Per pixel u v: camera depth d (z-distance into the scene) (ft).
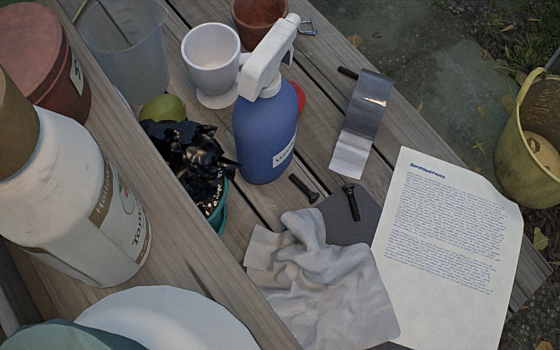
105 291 1.019
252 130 1.849
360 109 2.175
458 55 5.805
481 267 2.185
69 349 0.273
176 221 1.080
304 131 2.420
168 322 0.430
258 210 2.271
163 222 1.079
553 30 6.008
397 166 2.361
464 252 2.210
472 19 6.030
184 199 1.099
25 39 0.953
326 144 2.397
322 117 2.451
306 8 2.708
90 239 0.761
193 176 1.581
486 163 5.276
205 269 1.043
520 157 4.490
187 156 1.589
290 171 2.342
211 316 0.505
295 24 1.644
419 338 2.052
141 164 1.128
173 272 1.039
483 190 2.324
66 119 0.703
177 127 1.651
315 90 2.507
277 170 2.213
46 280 1.022
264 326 1.002
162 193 1.103
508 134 4.730
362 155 2.273
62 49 0.964
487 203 2.297
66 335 0.276
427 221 2.263
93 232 0.755
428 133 2.433
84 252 0.780
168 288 0.548
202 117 2.439
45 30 0.961
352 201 2.236
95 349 0.274
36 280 1.021
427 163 2.370
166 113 2.229
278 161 2.124
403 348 2.038
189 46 2.224
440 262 2.184
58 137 0.640
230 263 1.049
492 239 2.235
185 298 0.519
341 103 2.483
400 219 2.255
